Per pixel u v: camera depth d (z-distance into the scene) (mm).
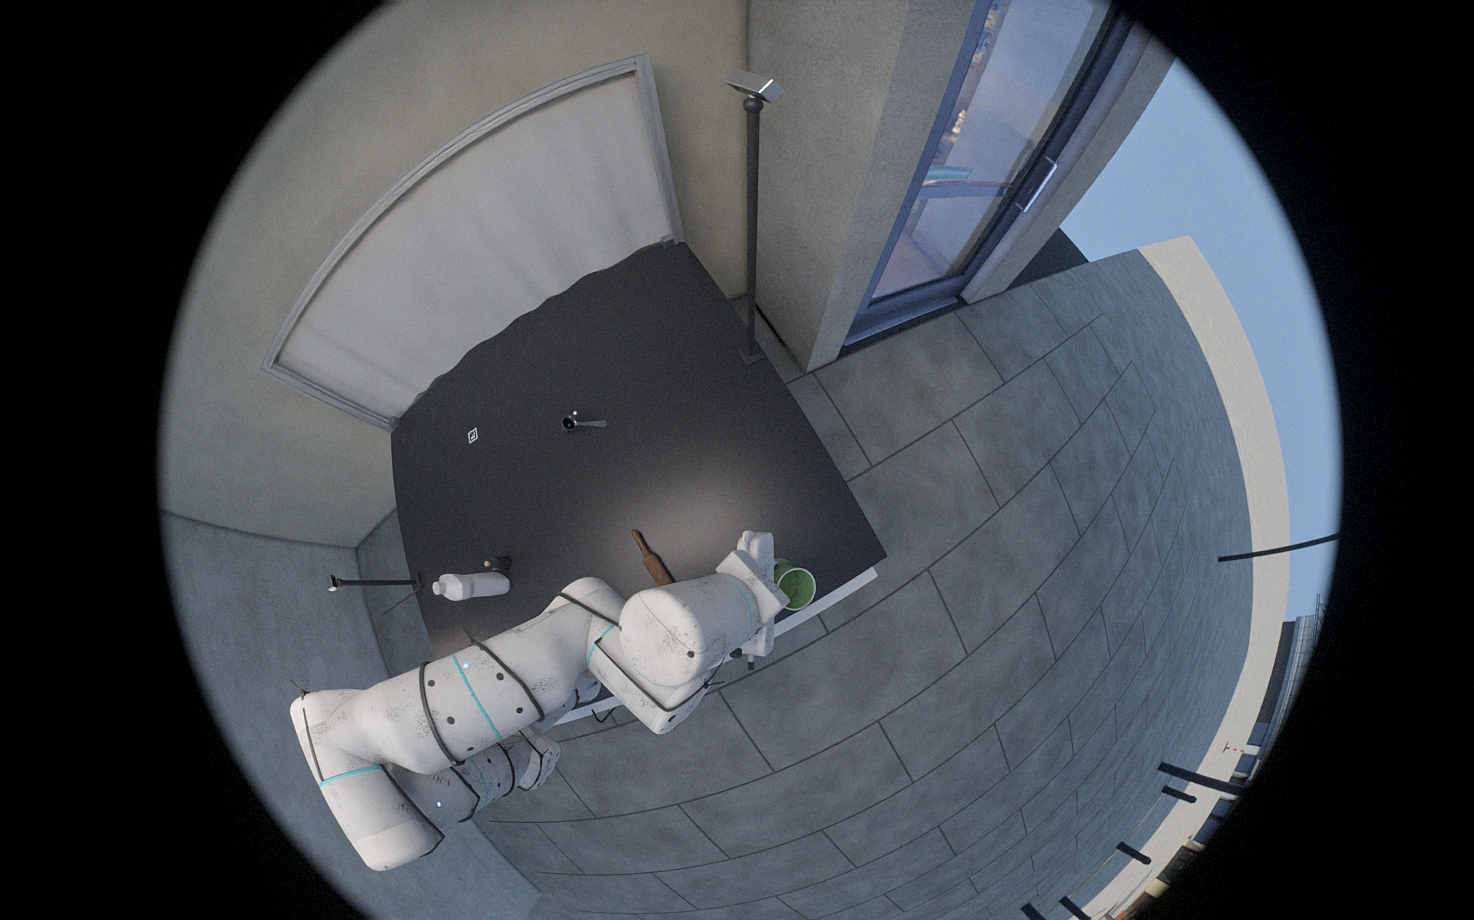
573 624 323
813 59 421
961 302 1920
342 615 1081
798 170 822
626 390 926
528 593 792
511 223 667
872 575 814
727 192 1137
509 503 850
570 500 854
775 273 1423
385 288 521
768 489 862
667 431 897
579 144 567
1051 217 1068
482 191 519
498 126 380
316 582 939
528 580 801
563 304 1009
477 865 643
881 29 237
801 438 893
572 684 292
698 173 990
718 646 290
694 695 303
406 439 901
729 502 855
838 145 617
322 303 350
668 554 825
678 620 269
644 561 787
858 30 270
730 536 836
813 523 843
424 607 761
